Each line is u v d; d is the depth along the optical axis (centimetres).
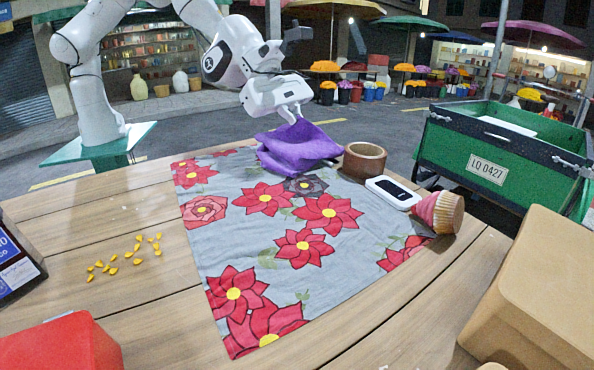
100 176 48.3
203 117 395.1
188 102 462.9
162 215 36.2
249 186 43.8
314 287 24.9
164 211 37.2
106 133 70.2
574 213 75.4
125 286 24.2
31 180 206.8
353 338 19.8
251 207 38.1
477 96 775.5
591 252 14.7
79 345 12.7
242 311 22.4
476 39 625.7
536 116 128.7
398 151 257.4
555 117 335.0
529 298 12.5
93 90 62.9
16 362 10.2
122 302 22.3
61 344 12.4
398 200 37.8
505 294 13.2
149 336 19.4
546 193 74.9
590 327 9.1
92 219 34.7
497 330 14.2
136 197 40.7
